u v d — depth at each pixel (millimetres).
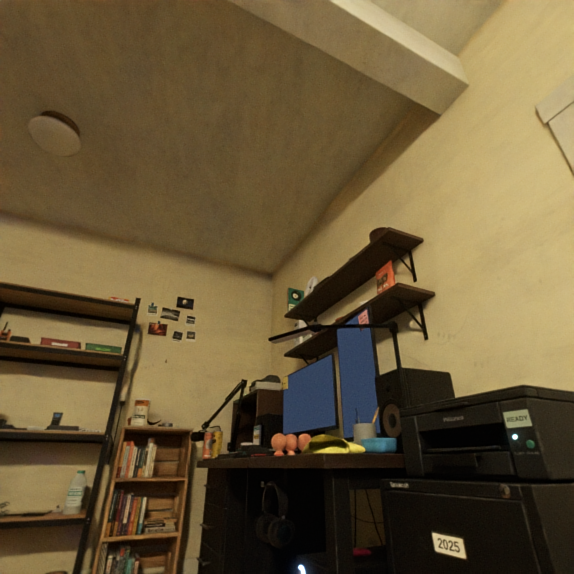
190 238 3128
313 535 1773
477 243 1432
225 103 1966
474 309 1383
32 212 2808
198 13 1576
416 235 1778
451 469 795
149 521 2135
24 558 2039
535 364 1134
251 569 1596
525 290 1212
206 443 2062
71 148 2068
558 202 1170
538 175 1253
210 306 3224
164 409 2693
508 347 1227
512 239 1295
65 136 1999
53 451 2299
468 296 1420
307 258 2957
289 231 3036
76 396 2481
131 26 1623
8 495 2121
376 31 1443
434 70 1585
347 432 1538
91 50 1717
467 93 1651
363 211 2290
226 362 3066
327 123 2081
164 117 2045
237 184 2530
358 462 907
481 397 770
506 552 585
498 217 1367
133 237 3114
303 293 2692
